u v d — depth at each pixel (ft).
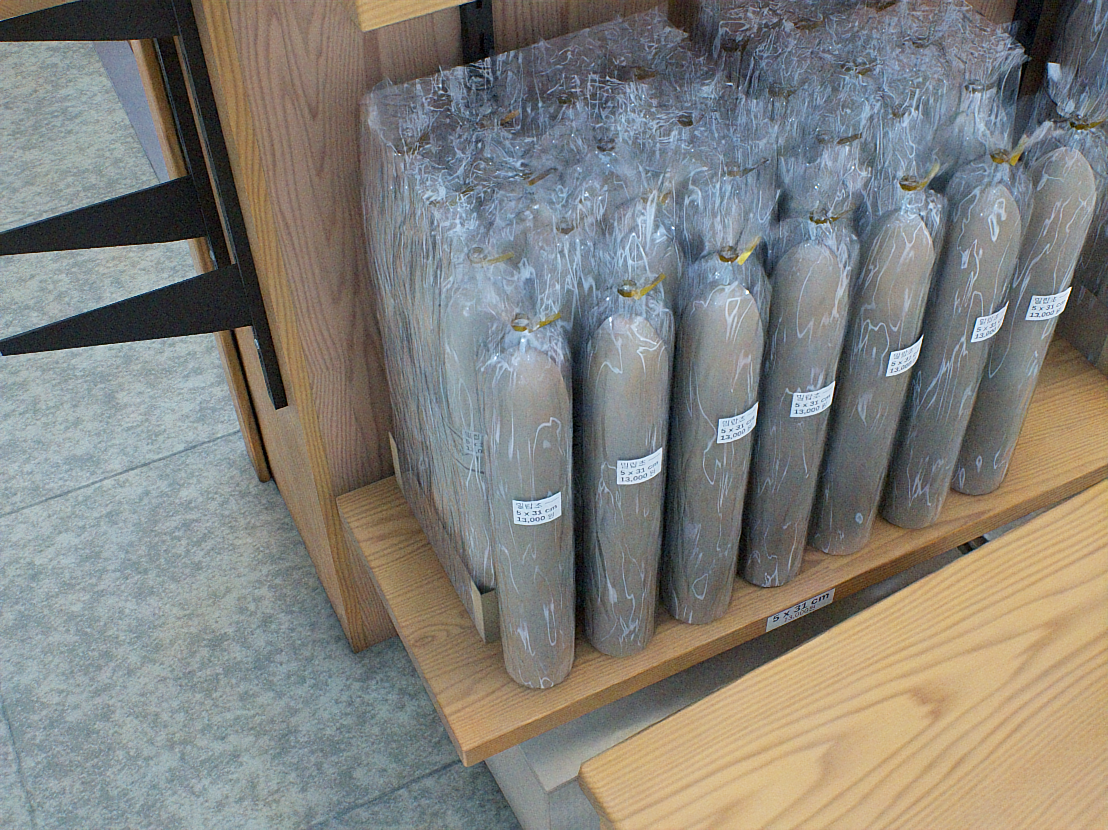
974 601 2.702
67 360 5.038
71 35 2.642
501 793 3.881
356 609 4.044
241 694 4.108
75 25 2.632
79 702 4.102
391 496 3.601
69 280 5.322
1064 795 2.432
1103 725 2.520
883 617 2.683
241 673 4.155
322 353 3.300
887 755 2.490
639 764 2.488
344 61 2.787
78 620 4.293
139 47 3.397
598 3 2.973
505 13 2.883
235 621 4.278
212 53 2.661
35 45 6.384
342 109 2.862
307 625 4.263
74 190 5.682
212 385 4.940
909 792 2.442
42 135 5.932
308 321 3.212
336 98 2.837
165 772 3.946
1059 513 2.839
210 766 3.955
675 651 3.274
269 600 4.327
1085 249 3.760
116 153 5.838
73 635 4.257
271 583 4.369
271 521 4.532
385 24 1.760
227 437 4.777
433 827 3.819
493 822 3.825
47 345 3.099
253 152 2.831
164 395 4.913
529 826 3.697
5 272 5.360
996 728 2.520
